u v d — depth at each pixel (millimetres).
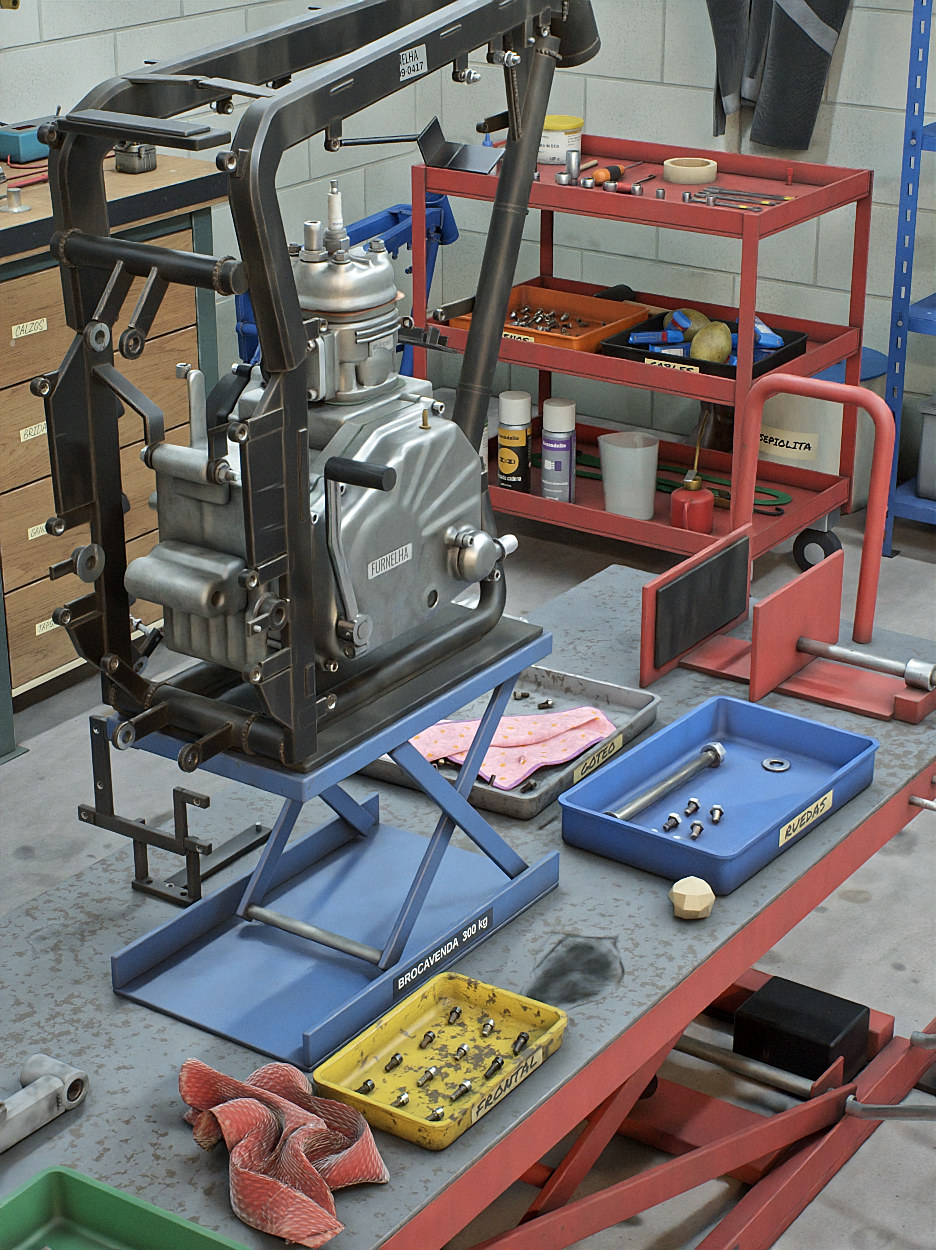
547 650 2176
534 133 2137
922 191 4830
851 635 2875
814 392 2809
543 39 2126
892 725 2634
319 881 2287
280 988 2104
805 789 2479
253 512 1763
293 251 1939
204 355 3997
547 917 2234
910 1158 2789
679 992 2136
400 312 5508
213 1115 1851
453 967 2149
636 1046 2085
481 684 2090
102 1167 1865
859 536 4755
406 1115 1880
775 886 2290
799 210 4050
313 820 2420
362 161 5254
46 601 3802
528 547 4698
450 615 2196
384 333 1951
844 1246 2635
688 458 4679
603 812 2426
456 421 2167
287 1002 2082
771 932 2286
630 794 2465
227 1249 1697
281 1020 2055
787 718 2541
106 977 2133
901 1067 2852
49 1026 2057
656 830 2362
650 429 5411
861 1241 2644
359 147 5233
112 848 3515
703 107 5061
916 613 4374
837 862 2390
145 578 1869
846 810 2440
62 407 1858
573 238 5364
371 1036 1993
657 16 5054
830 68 4860
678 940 2194
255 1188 1791
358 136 5221
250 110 1706
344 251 1915
